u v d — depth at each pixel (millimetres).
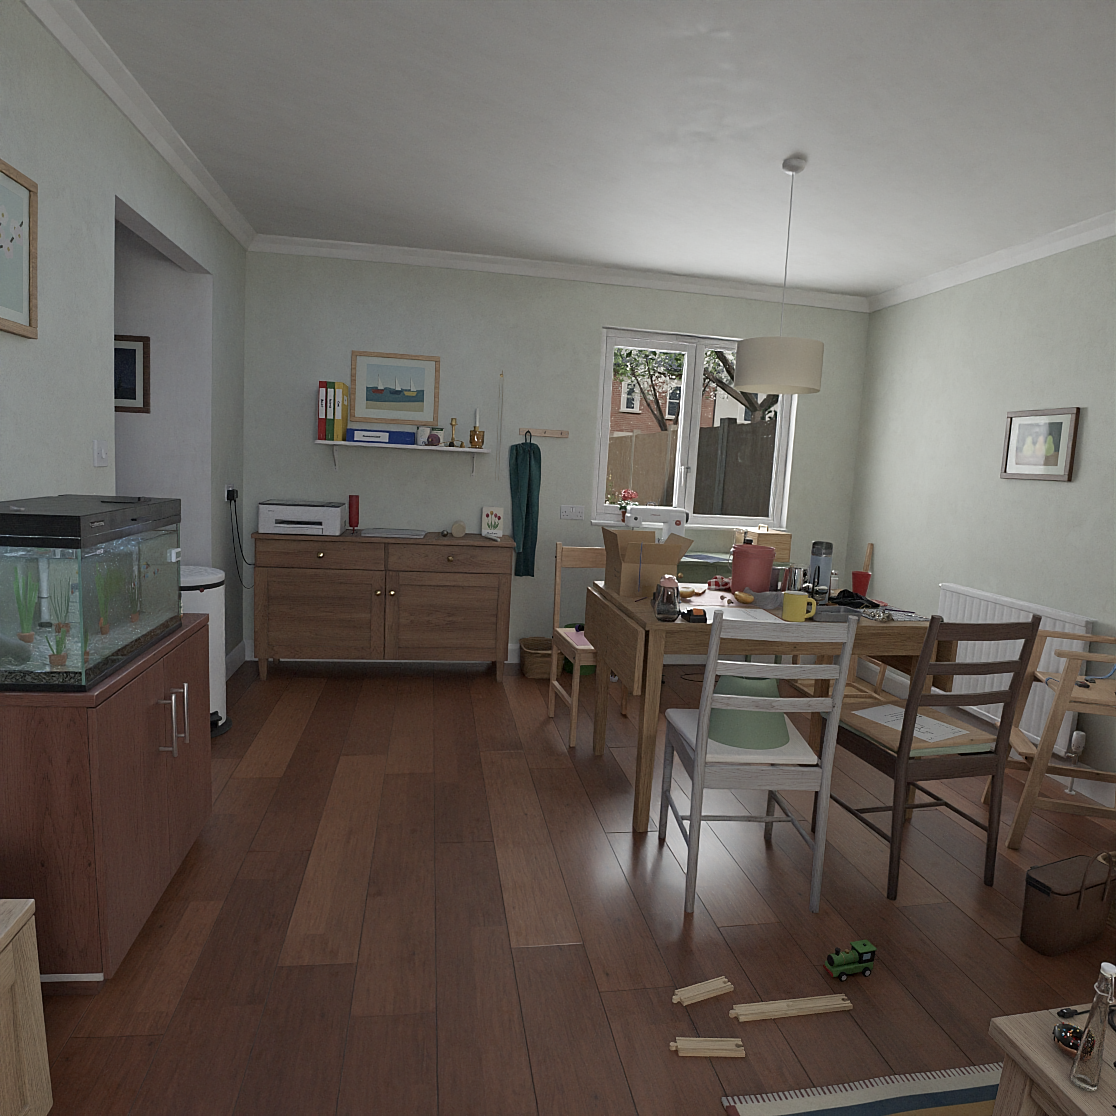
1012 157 2422
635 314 4342
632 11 1780
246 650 4200
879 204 2955
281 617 3810
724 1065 1490
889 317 4389
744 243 3600
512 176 2912
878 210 3023
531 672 4185
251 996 1606
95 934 1532
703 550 4618
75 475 2129
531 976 1737
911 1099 1402
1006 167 2504
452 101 2304
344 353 4088
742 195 2969
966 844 2482
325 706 3526
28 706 1447
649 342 4459
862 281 4141
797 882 2207
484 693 3871
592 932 1920
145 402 3369
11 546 1409
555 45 1954
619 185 2946
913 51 1859
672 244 3693
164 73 2174
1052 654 3045
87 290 2147
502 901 2037
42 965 1521
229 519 3835
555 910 2008
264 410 4055
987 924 2017
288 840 2285
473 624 3993
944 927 2000
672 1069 1475
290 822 2398
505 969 1756
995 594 3436
